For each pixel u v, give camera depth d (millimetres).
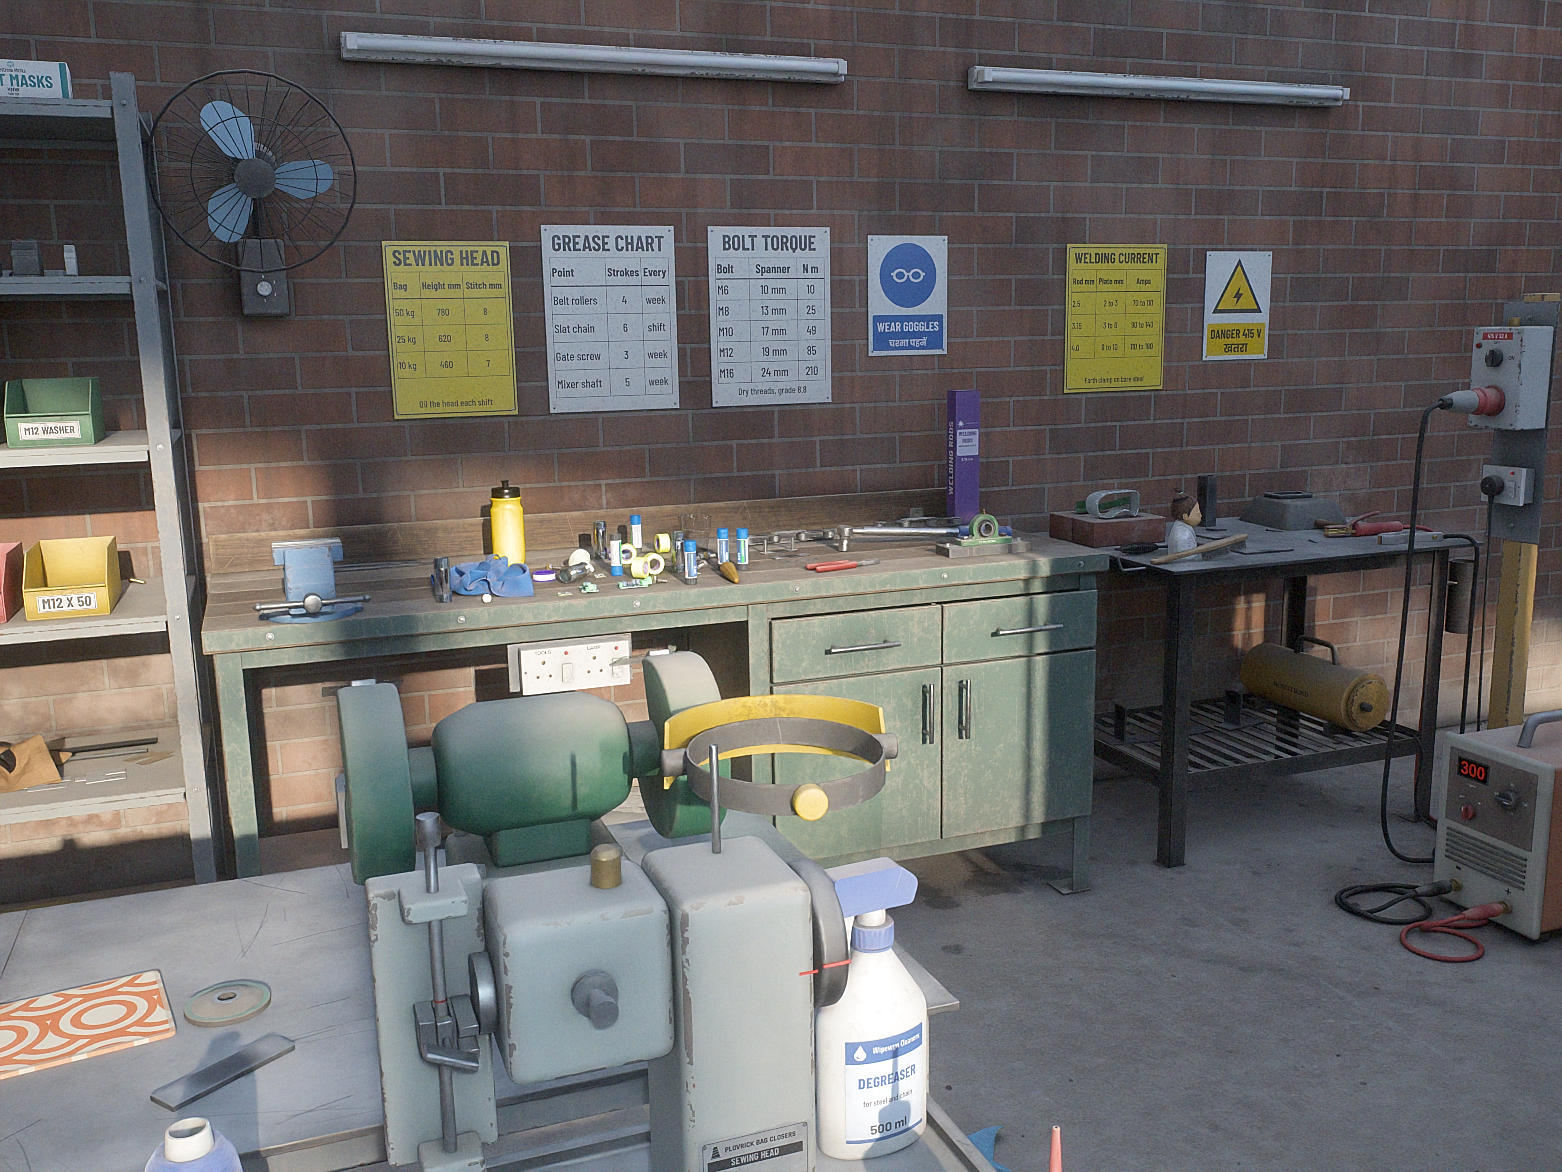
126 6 2969
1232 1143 2365
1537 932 3062
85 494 3104
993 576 3148
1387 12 4134
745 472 3658
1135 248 3960
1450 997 2857
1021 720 3252
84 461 2630
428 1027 772
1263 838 3749
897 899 1025
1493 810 3134
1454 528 4584
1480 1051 2645
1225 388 4159
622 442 3524
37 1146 1005
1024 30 3724
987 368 3861
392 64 3177
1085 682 3299
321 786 3403
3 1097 1071
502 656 3509
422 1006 789
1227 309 4109
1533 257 4504
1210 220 4038
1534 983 2910
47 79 2608
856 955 1026
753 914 792
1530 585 3514
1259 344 4172
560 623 2834
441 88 3224
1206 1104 2484
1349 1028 2740
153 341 2633
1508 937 3126
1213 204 4032
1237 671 4362
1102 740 3865
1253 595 4333
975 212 3765
